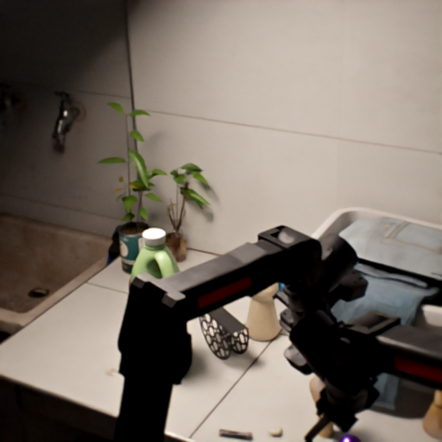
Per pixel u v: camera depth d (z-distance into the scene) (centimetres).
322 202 189.0
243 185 197.5
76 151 228.1
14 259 250.2
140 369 102.8
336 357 103.7
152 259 152.5
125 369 104.4
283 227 118.0
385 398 149.3
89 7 206.9
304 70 178.0
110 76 212.3
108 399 157.4
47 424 174.7
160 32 191.6
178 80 194.4
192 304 102.5
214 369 165.3
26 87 227.5
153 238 151.2
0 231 249.1
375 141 176.7
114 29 205.9
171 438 147.6
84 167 229.0
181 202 208.6
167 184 208.4
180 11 186.8
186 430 148.7
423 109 168.9
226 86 188.9
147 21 192.1
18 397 165.1
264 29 178.7
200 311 103.9
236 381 161.6
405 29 164.1
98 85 215.3
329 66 174.9
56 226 241.7
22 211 248.0
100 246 231.9
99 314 185.3
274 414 152.1
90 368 166.7
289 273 113.8
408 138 172.9
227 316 166.2
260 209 197.9
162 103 199.2
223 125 193.5
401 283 153.8
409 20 163.0
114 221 231.7
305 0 171.6
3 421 170.3
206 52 187.8
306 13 172.7
